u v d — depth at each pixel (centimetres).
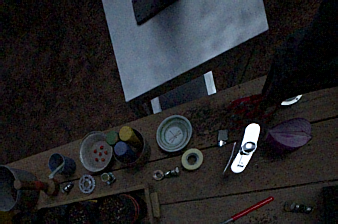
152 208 47.4
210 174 47.0
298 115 39.2
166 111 49.2
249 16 40.4
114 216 40.5
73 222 44.9
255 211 44.2
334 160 37.9
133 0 48.2
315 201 39.8
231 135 44.2
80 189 62.1
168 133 48.7
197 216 49.4
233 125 43.8
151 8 46.8
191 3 44.2
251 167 43.5
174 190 50.9
